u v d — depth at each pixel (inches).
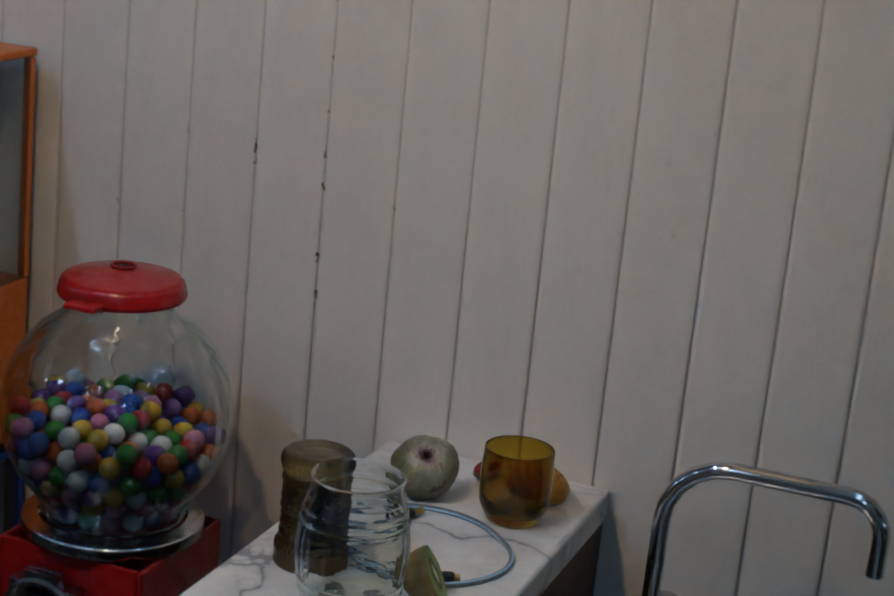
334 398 85.63
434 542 73.50
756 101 74.82
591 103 77.53
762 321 76.88
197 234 86.41
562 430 81.56
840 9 72.63
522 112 78.82
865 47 72.60
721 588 80.40
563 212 79.16
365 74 81.21
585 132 77.93
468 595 68.84
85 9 85.93
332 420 85.94
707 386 78.49
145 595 77.69
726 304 77.32
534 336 81.06
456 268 81.72
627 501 81.16
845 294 75.25
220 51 83.70
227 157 84.84
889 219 73.83
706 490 79.61
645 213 77.76
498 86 78.95
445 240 81.60
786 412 77.39
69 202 88.77
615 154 77.65
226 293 86.55
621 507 81.34
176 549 79.03
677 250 77.60
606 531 81.89
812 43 73.38
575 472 81.79
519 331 81.25
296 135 83.21
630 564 81.81
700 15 74.87
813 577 78.63
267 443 87.62
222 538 89.89
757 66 74.47
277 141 83.66
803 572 78.75
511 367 81.80
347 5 80.78
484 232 80.79
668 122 76.45
